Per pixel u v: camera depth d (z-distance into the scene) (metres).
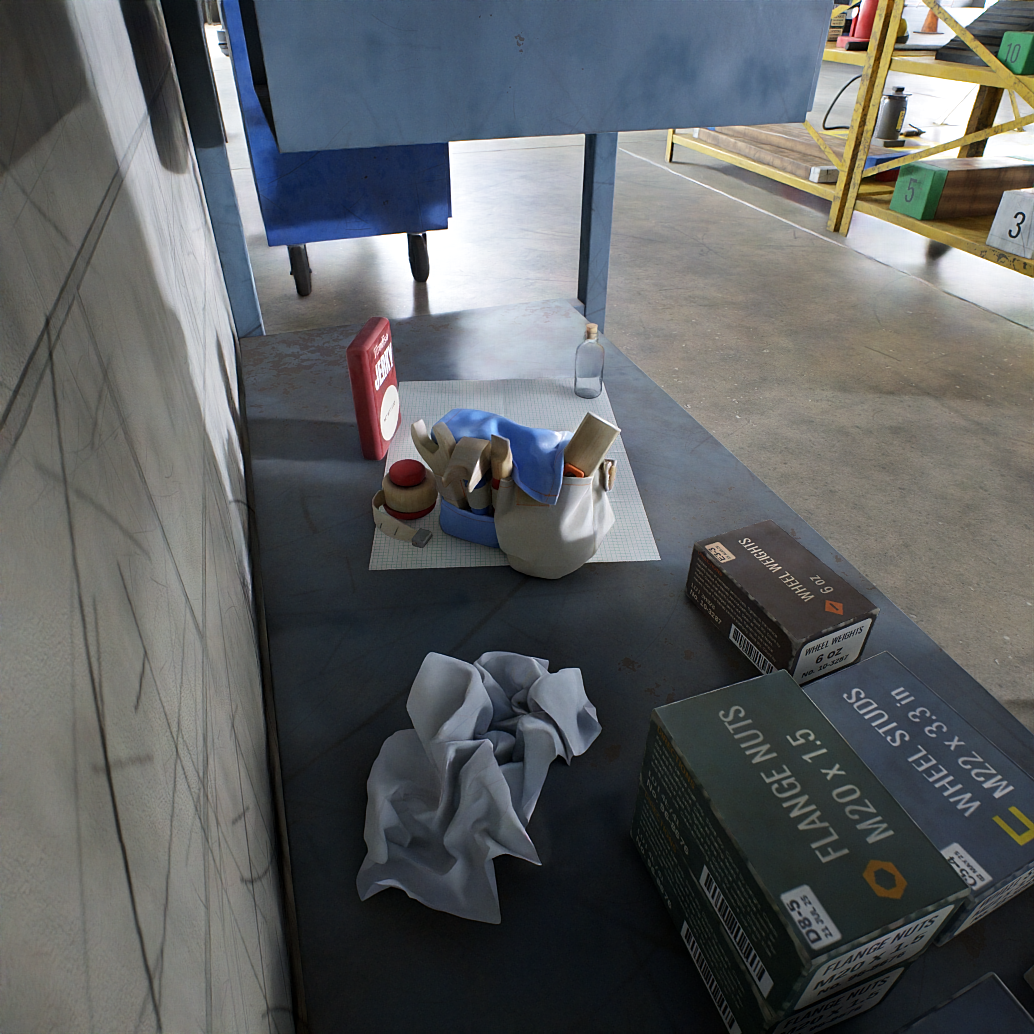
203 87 0.993
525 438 0.724
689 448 0.928
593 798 0.536
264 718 0.602
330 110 0.633
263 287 2.026
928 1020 0.316
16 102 0.251
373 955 0.449
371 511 0.819
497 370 1.106
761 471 1.287
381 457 0.896
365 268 2.153
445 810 0.491
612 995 0.431
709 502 0.834
